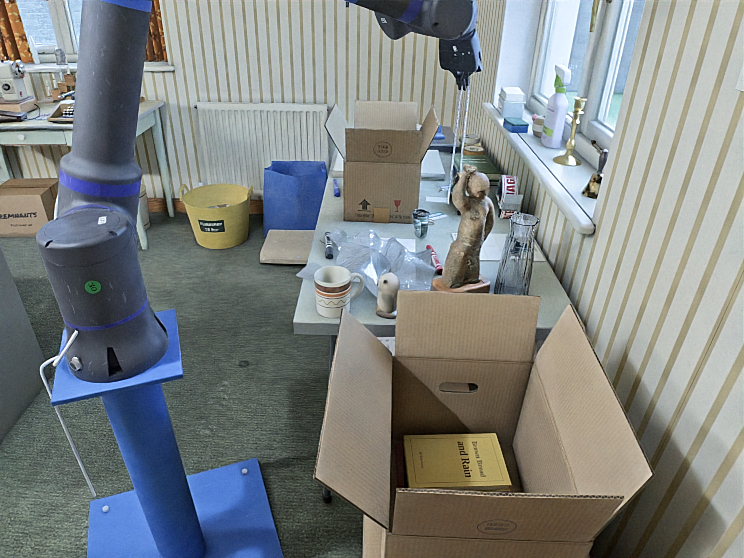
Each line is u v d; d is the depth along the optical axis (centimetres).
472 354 103.9
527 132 181.4
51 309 245.3
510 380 106.7
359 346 95.2
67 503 155.5
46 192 304.5
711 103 75.3
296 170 325.1
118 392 102.0
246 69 298.8
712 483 72.7
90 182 96.8
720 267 73.0
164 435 114.1
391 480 108.0
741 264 68.6
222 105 306.0
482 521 66.6
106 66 89.9
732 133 70.6
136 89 95.9
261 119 310.8
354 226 155.6
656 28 90.7
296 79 301.6
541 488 94.2
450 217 162.9
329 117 152.5
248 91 305.5
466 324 102.0
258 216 342.6
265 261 282.9
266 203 303.8
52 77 294.6
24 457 169.7
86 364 94.1
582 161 155.1
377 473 76.7
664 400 86.5
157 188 338.7
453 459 105.6
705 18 76.3
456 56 125.9
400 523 68.4
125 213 103.2
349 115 312.4
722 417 71.4
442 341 103.4
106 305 90.2
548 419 92.4
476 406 111.1
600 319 112.8
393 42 290.2
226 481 163.6
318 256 139.0
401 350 104.3
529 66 212.3
